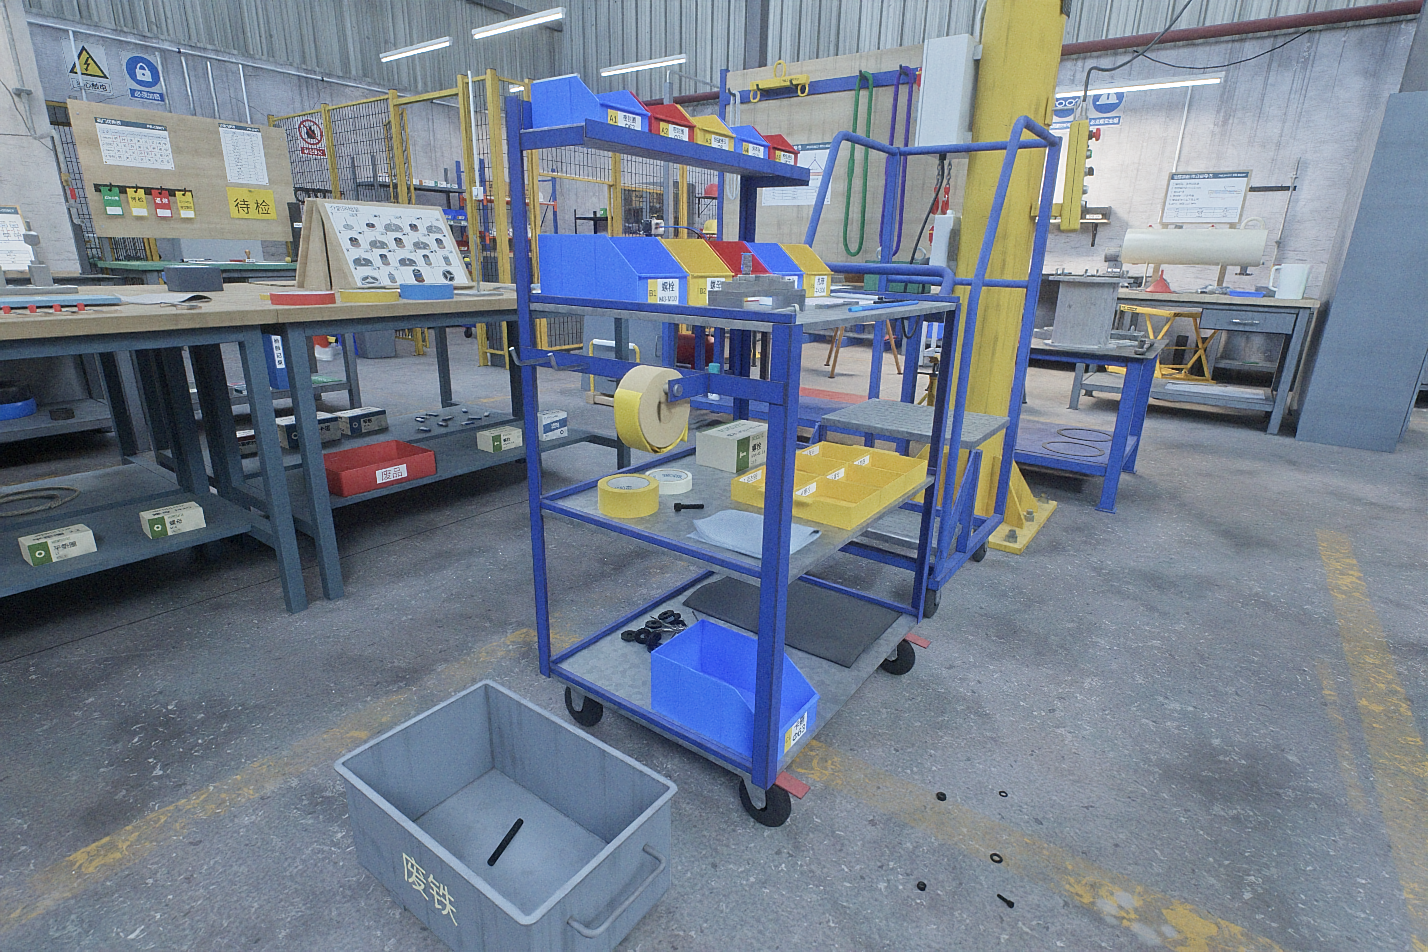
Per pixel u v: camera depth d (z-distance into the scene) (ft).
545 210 33.104
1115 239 21.114
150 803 4.031
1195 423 14.412
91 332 4.596
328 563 6.313
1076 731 4.847
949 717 4.969
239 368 18.270
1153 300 14.195
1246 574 7.380
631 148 4.086
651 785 3.349
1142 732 4.849
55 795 4.068
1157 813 4.133
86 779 4.197
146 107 20.643
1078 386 15.360
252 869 3.623
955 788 4.301
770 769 3.656
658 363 13.959
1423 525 8.916
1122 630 6.198
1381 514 9.286
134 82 20.304
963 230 7.969
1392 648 5.988
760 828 3.968
